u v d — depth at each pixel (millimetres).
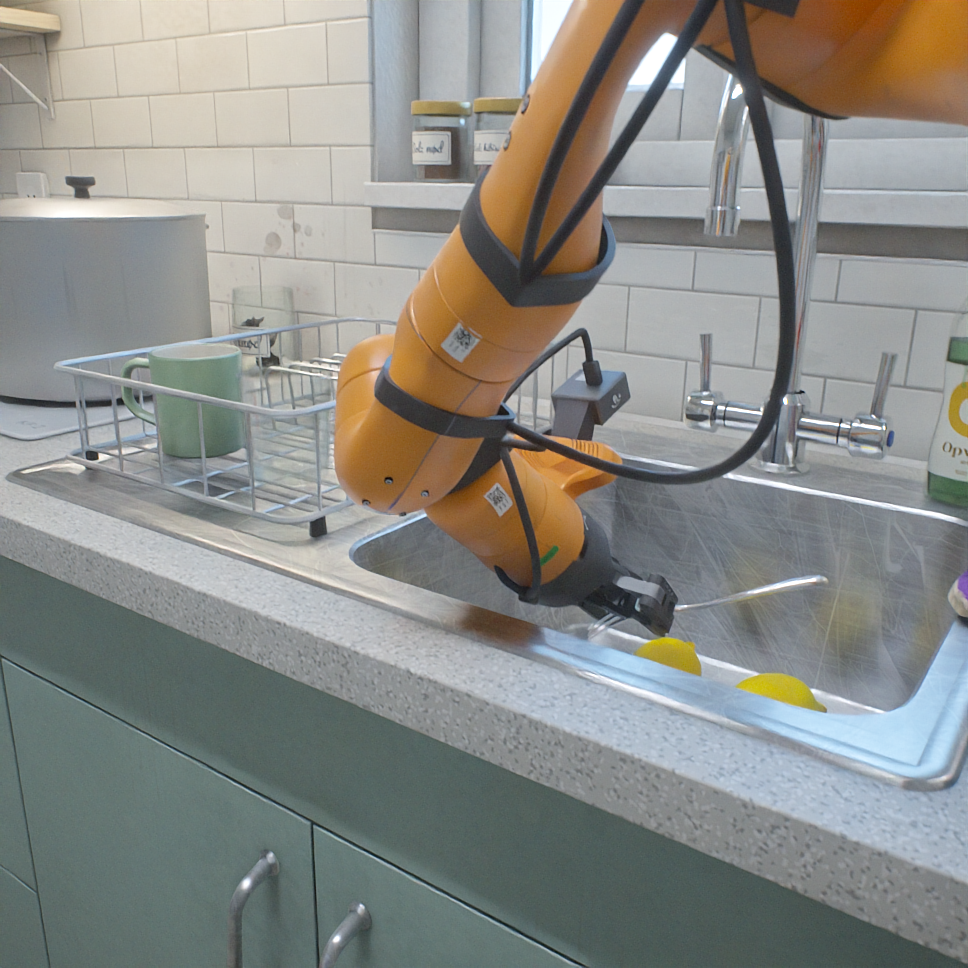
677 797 443
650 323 1052
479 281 421
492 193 401
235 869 762
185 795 778
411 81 1250
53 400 1113
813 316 948
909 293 892
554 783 486
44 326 1044
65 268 1026
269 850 726
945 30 268
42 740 906
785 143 1011
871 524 814
